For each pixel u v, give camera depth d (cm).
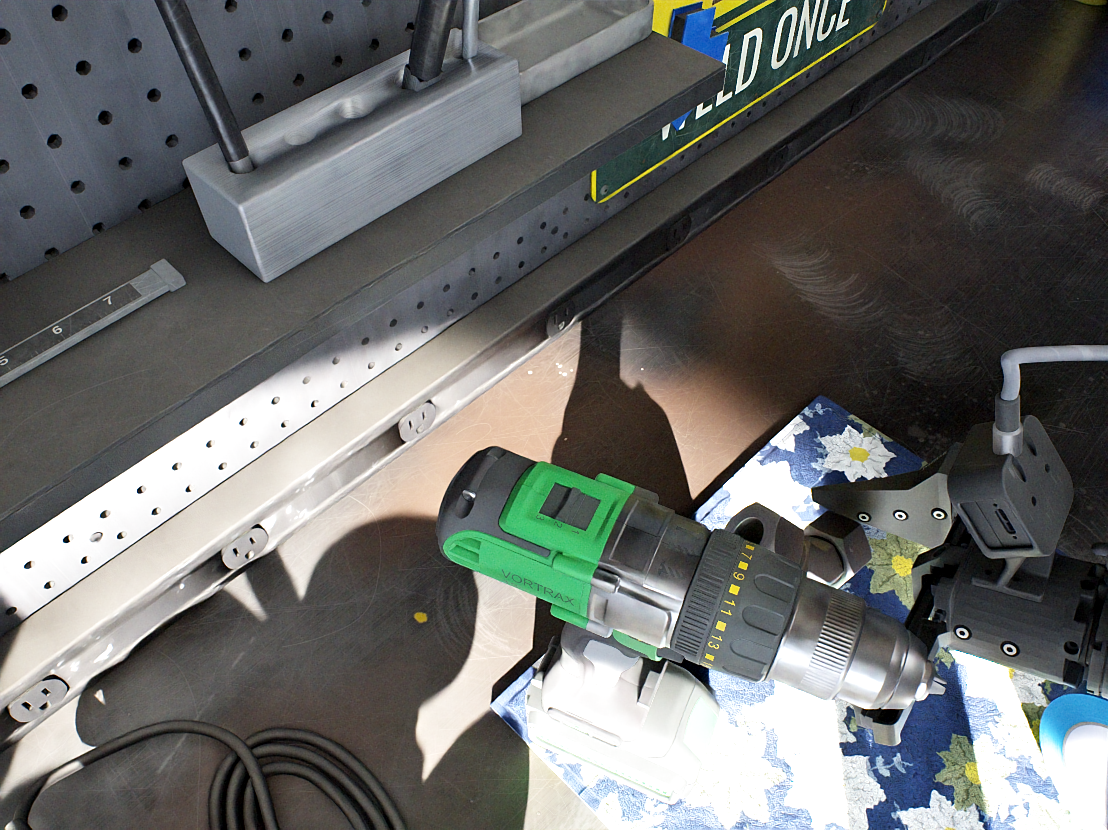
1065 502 36.0
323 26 45.3
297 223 39.3
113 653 54.9
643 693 46.7
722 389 70.5
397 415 63.1
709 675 55.2
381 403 63.3
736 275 78.9
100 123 39.6
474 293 68.8
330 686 55.4
